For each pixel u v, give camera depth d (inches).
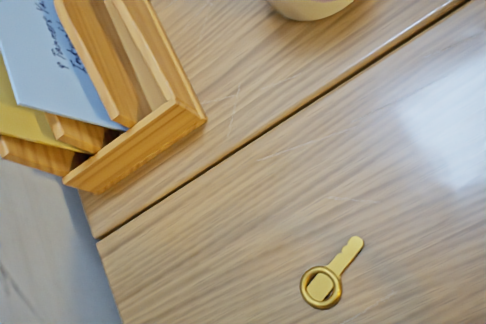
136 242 17.06
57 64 16.32
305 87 15.14
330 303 13.46
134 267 16.91
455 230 12.50
